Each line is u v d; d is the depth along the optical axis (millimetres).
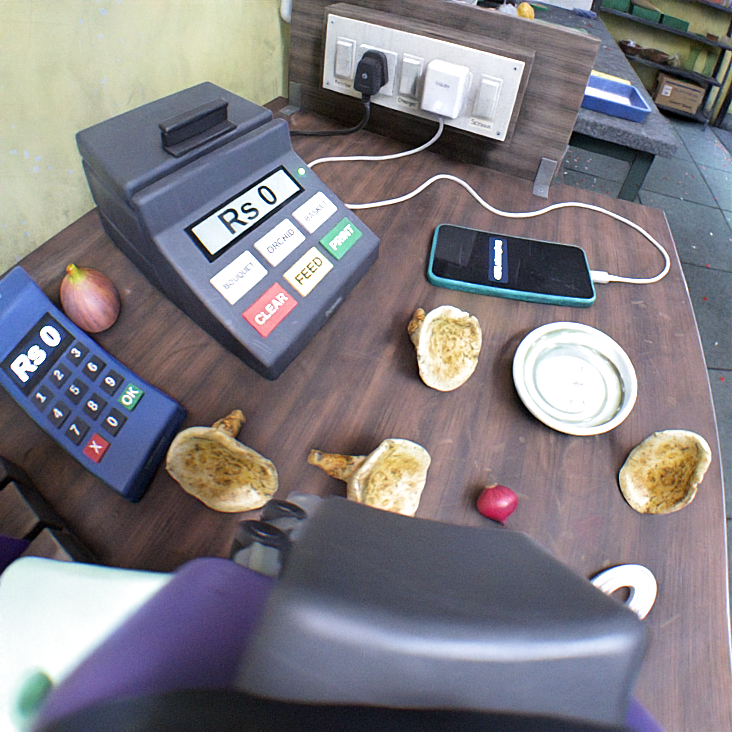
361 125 458
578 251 374
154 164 217
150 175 210
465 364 244
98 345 155
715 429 196
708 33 2854
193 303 203
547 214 442
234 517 111
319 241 279
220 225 235
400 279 319
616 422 193
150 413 135
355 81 432
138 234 206
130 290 225
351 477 135
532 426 209
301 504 75
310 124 526
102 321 175
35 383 102
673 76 3063
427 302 301
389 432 193
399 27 434
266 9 504
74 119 253
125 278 232
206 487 114
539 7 1669
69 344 140
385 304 291
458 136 505
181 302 214
